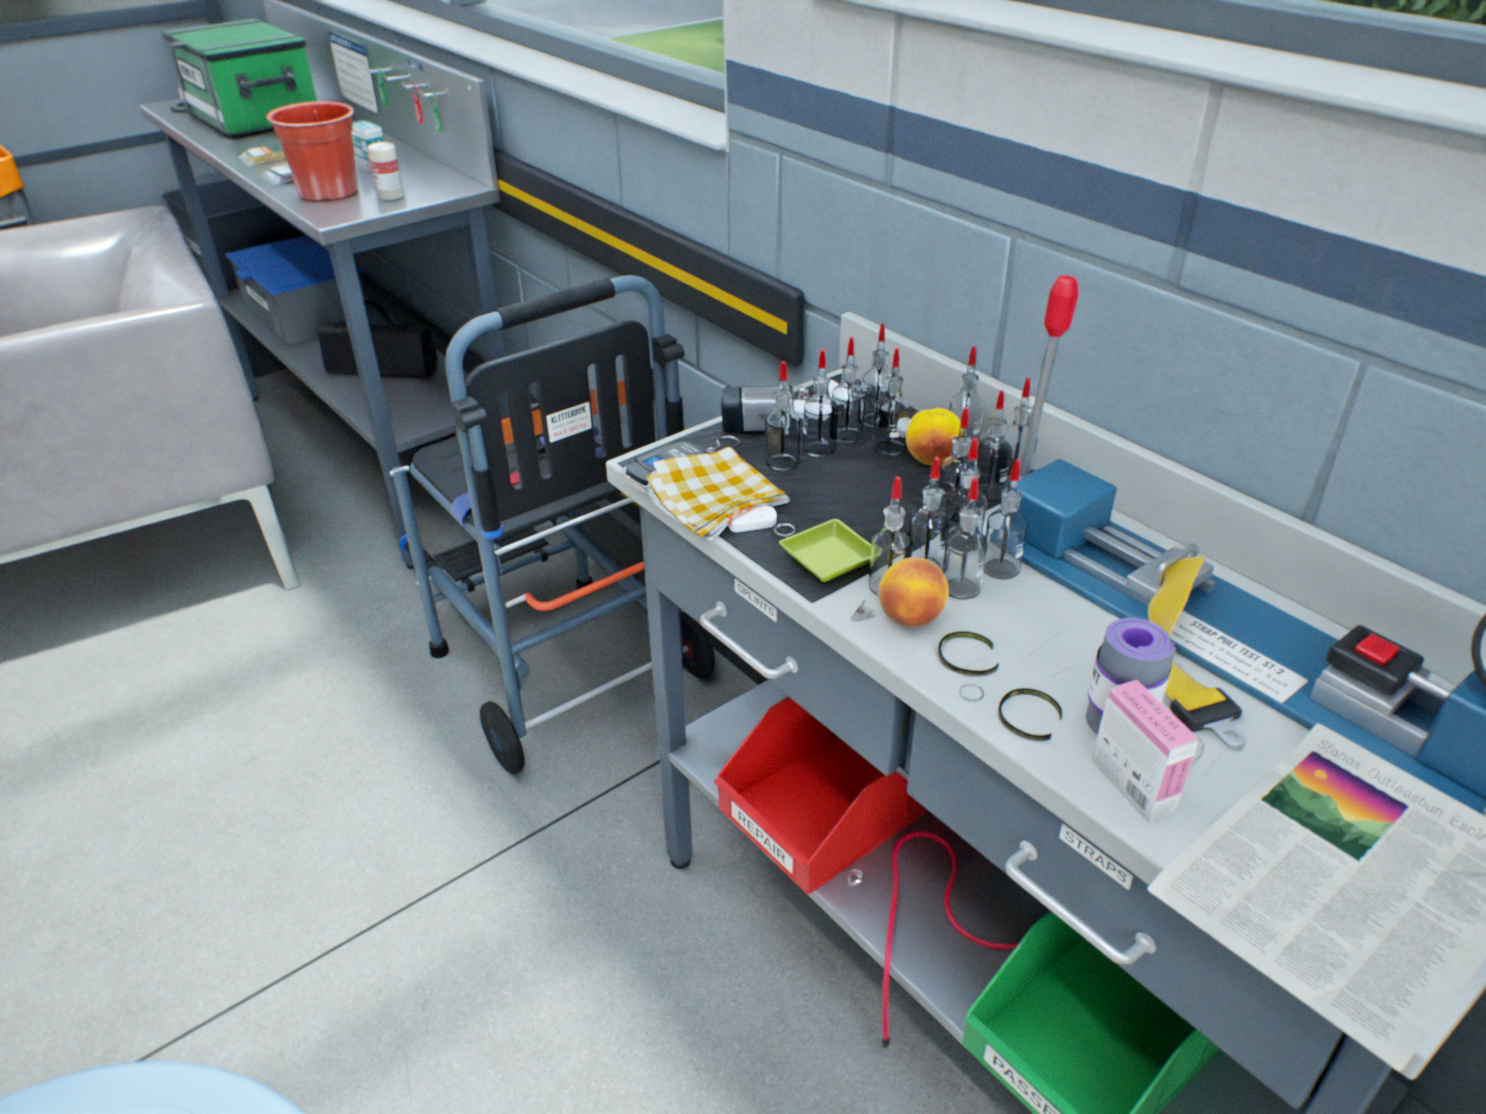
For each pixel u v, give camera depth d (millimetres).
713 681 2396
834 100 1549
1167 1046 1403
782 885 1970
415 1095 1670
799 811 1713
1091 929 1057
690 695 2361
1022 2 1376
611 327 1868
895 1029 1750
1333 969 886
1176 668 1163
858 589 1284
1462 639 1125
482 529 1852
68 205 3414
